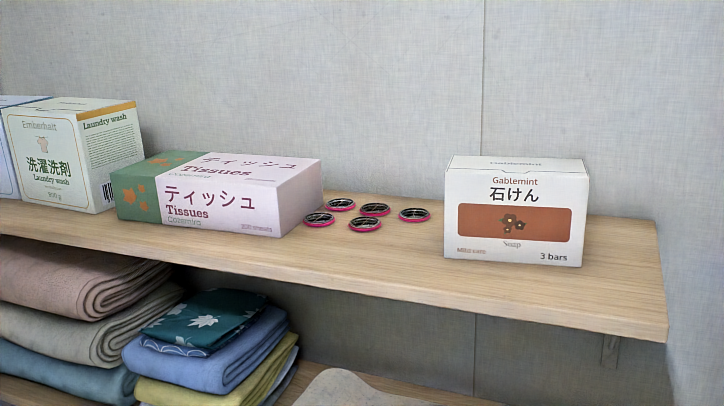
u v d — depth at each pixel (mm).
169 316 791
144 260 838
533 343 765
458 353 815
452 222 569
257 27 767
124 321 809
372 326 856
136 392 759
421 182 751
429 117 718
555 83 649
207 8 787
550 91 654
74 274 770
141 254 653
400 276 551
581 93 642
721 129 601
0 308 850
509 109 678
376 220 683
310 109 777
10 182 811
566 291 511
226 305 828
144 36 842
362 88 739
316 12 729
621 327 468
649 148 634
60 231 696
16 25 932
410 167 750
